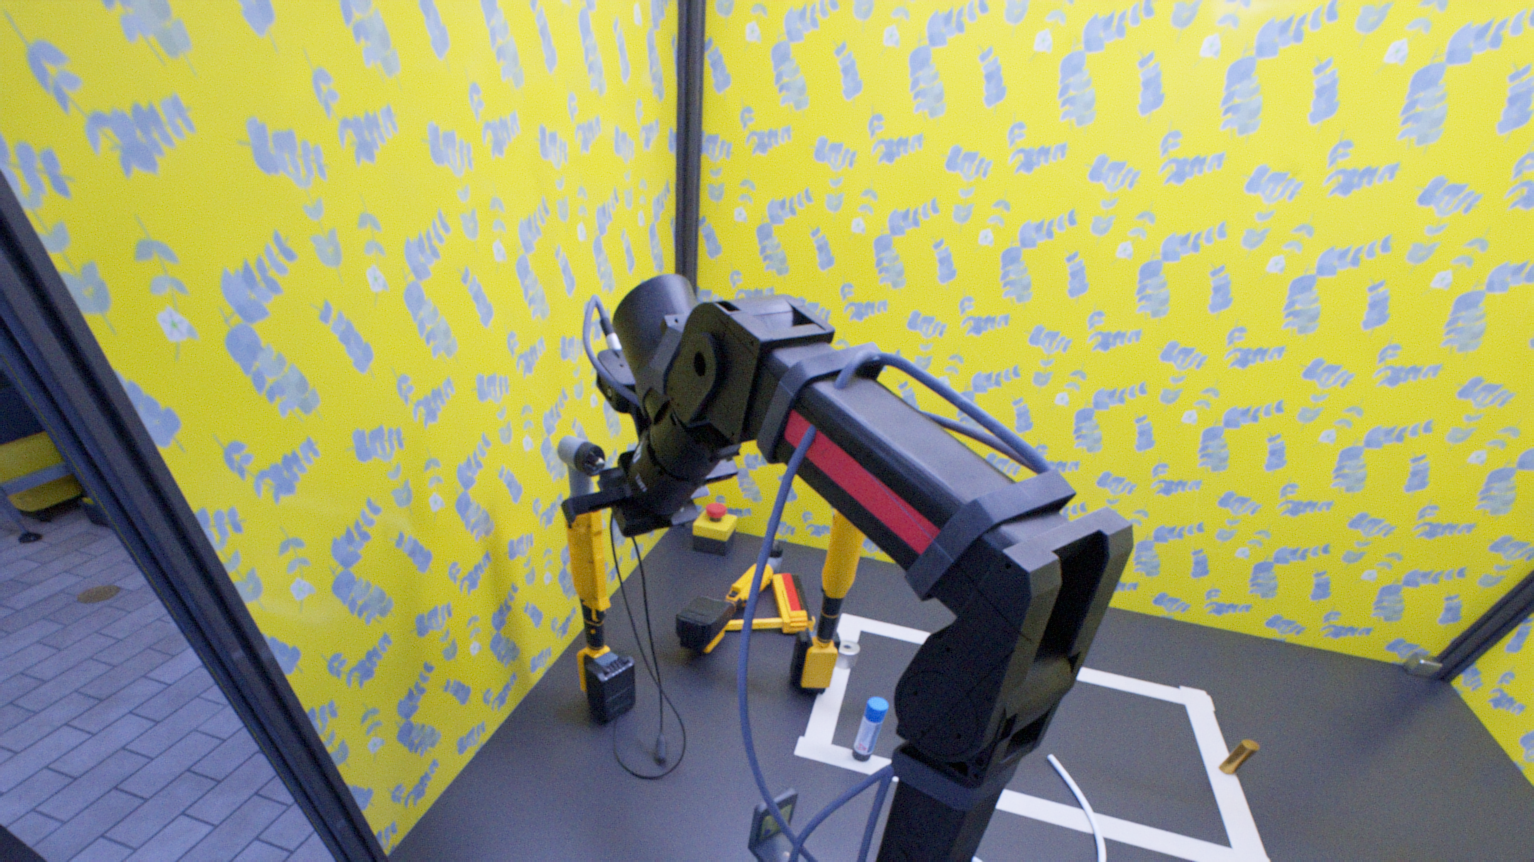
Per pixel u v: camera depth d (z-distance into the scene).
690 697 0.911
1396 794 0.833
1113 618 1.110
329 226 0.445
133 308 0.351
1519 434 0.820
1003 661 0.281
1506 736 0.908
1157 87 0.728
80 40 0.304
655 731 0.858
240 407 0.420
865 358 0.330
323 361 0.468
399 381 0.539
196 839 1.646
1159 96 0.732
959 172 0.828
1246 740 0.820
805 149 0.862
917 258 0.901
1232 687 0.983
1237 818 0.791
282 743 0.492
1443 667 1.004
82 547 2.647
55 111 0.302
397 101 0.468
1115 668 1.005
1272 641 1.080
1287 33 0.675
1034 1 0.715
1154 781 0.831
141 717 1.953
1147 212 0.797
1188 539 1.026
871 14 0.762
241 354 0.412
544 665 0.930
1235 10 0.676
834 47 0.790
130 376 0.359
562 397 0.783
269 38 0.379
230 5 0.356
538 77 0.597
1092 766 0.846
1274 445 0.910
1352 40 0.665
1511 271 0.733
